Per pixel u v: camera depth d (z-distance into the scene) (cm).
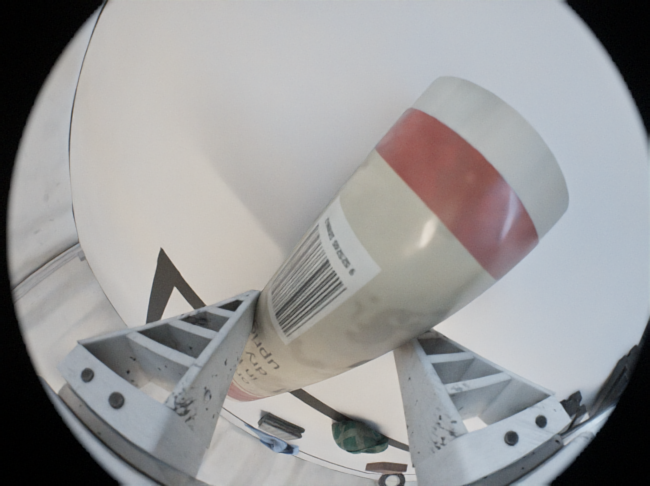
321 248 5.5
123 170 13.8
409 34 5.8
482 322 10.0
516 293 8.8
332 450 33.1
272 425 25.2
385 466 30.1
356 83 7.3
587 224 6.0
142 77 9.3
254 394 10.3
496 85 5.6
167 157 11.4
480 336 10.4
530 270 8.1
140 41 7.8
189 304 18.0
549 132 5.4
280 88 8.1
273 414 27.1
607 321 6.6
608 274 5.9
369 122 7.9
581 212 6.0
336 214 5.4
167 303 20.3
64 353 21.3
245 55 7.6
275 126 8.9
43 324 17.6
